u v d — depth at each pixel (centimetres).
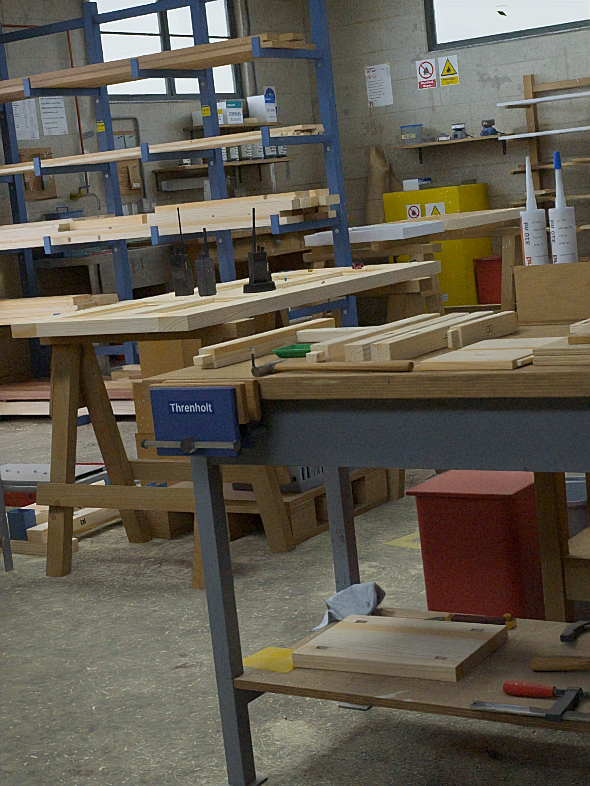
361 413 246.1
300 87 1084.2
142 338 437.1
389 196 1022.3
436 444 239.1
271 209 670.4
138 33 940.0
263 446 258.8
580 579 292.3
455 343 258.0
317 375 243.6
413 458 242.0
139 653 364.8
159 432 253.8
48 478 561.0
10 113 819.0
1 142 828.1
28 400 790.8
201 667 348.8
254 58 703.8
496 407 231.8
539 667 256.5
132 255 842.3
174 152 715.3
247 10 1027.3
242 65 1029.3
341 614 297.7
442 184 1011.9
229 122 980.8
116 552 472.6
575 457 225.7
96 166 773.9
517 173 975.0
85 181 886.5
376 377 236.4
